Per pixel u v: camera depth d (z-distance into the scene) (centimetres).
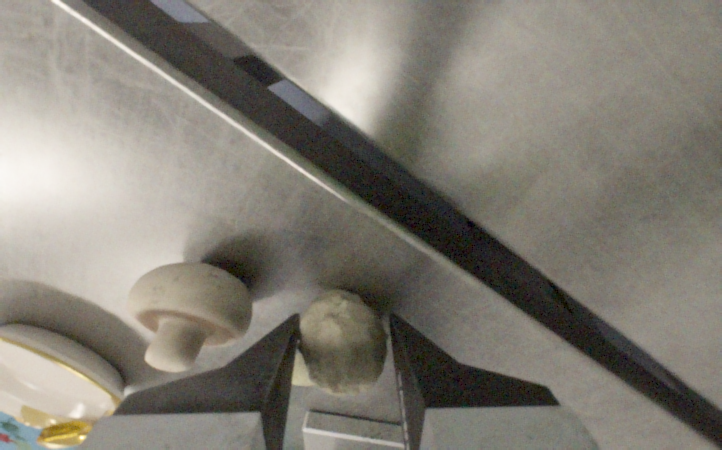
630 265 12.5
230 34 9.6
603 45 8.6
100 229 13.4
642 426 16.8
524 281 16.3
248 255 13.2
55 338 18.5
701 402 39.3
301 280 13.7
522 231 12.2
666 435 17.0
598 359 15.2
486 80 9.4
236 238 12.7
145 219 12.8
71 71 9.6
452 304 13.3
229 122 10.0
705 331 14.0
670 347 14.8
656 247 11.9
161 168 11.3
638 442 17.8
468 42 8.9
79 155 11.4
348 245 12.2
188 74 9.6
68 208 13.0
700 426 18.3
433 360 9.8
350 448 20.1
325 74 9.9
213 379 8.7
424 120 10.3
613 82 9.0
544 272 13.3
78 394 22.8
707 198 10.6
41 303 17.4
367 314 12.5
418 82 9.7
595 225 11.7
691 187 10.4
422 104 10.0
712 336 14.1
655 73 8.8
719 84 8.7
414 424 8.7
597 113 9.5
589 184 10.8
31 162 11.8
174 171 11.3
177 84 9.5
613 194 10.9
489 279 13.5
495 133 10.2
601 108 9.4
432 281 12.7
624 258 12.3
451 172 11.2
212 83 10.2
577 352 14.3
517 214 11.8
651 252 12.0
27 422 22.6
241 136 10.2
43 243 14.4
